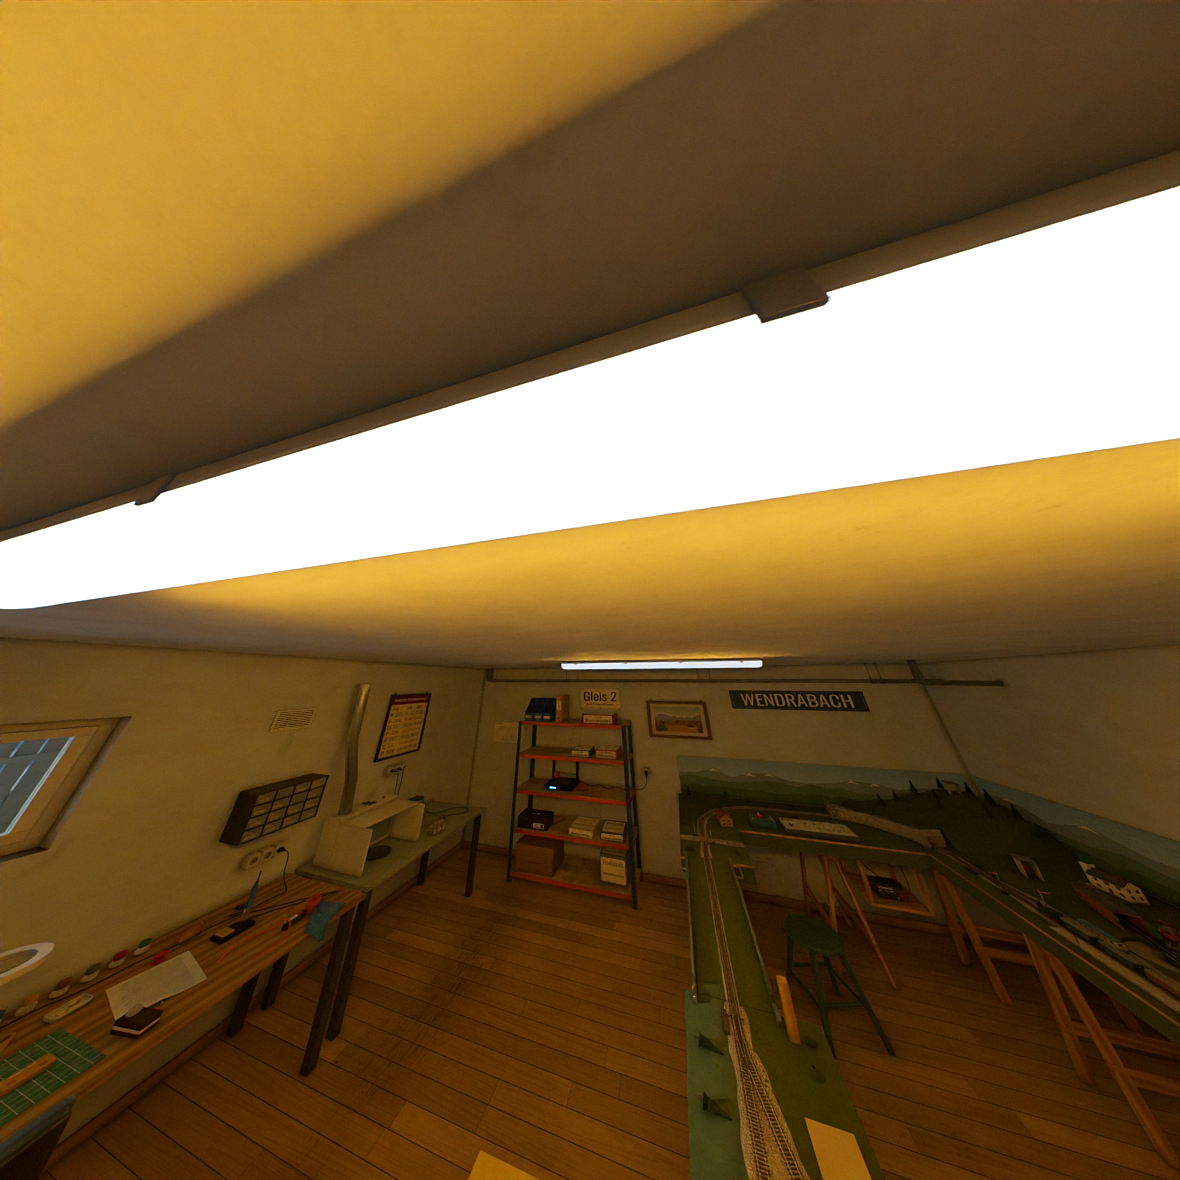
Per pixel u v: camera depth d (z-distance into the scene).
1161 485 0.261
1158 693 1.464
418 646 1.501
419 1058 1.477
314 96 0.087
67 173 0.101
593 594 0.592
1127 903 1.515
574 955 2.031
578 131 0.093
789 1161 0.699
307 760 2.113
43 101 0.088
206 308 0.137
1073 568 0.453
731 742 3.079
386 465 0.165
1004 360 0.101
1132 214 0.090
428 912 2.406
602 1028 1.605
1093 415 0.115
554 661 2.663
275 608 0.710
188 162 0.099
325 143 0.095
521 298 0.134
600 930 2.234
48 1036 1.037
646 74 0.084
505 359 0.159
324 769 2.204
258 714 1.901
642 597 0.613
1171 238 0.085
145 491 0.236
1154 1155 1.177
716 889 1.613
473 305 0.136
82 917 1.278
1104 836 1.725
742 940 1.296
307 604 0.673
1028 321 0.095
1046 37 0.079
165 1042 1.425
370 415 0.182
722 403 0.121
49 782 1.290
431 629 1.000
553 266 0.123
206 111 0.090
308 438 0.194
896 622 0.872
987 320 0.097
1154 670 1.466
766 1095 0.807
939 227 0.110
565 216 0.110
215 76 0.085
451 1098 1.335
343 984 1.638
